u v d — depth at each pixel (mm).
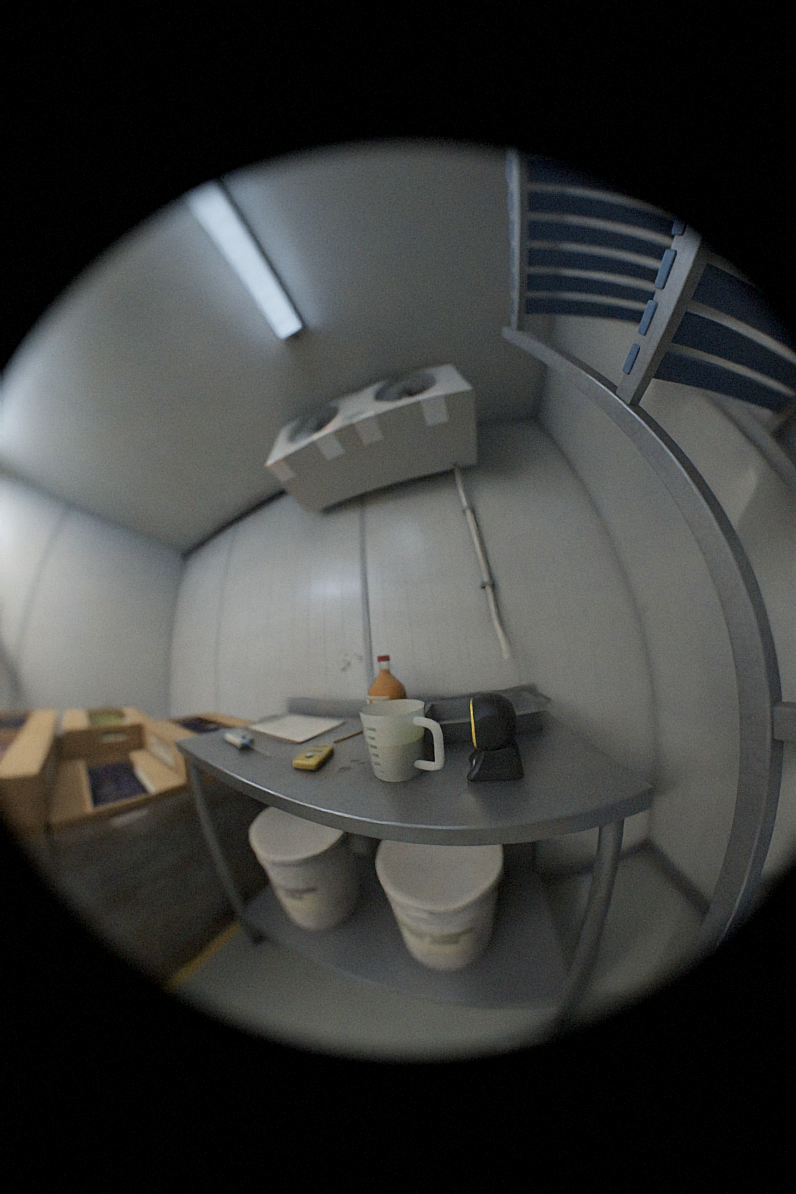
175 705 1126
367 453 737
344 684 789
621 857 301
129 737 394
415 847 339
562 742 306
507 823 159
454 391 521
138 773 333
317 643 868
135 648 990
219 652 1056
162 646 1238
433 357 598
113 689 738
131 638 971
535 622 669
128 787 230
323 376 620
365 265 234
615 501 565
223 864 242
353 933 200
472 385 728
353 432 639
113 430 364
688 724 305
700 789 195
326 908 237
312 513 1088
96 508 640
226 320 272
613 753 468
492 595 699
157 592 1255
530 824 149
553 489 763
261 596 1042
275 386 599
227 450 818
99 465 444
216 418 627
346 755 399
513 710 286
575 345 375
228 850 341
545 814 154
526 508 774
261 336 381
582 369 156
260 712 866
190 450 714
